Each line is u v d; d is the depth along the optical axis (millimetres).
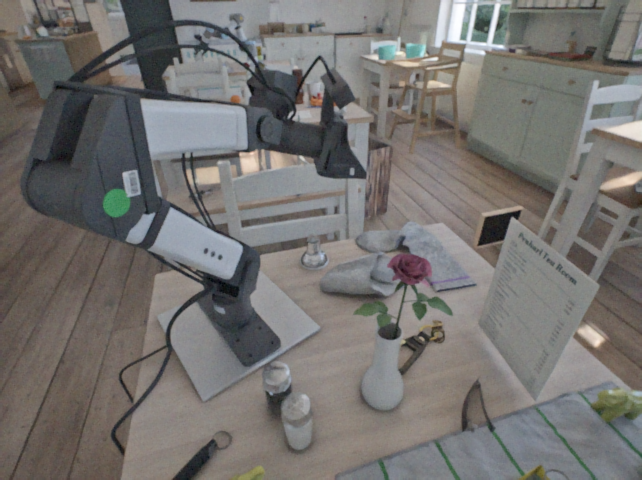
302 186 958
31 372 1438
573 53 2490
